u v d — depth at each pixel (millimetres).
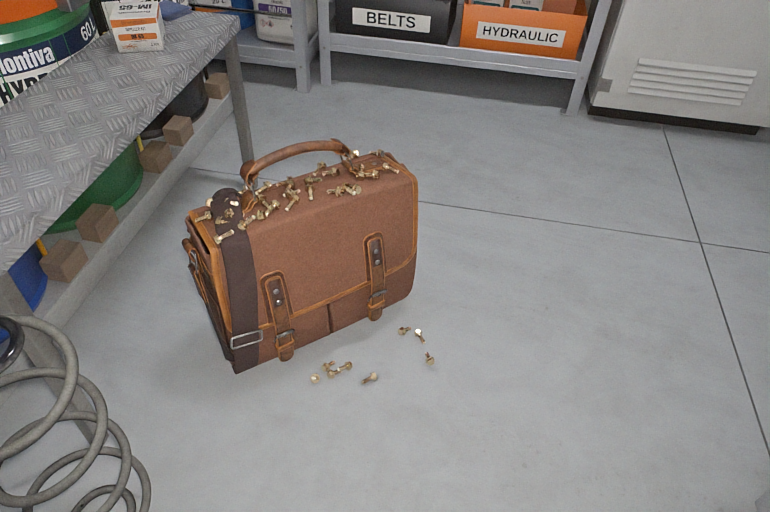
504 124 1718
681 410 1011
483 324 1141
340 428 962
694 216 1421
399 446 942
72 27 1028
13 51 956
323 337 1102
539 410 1001
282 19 1779
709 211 1439
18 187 724
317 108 1748
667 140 1685
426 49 1717
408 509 867
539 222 1383
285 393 1008
